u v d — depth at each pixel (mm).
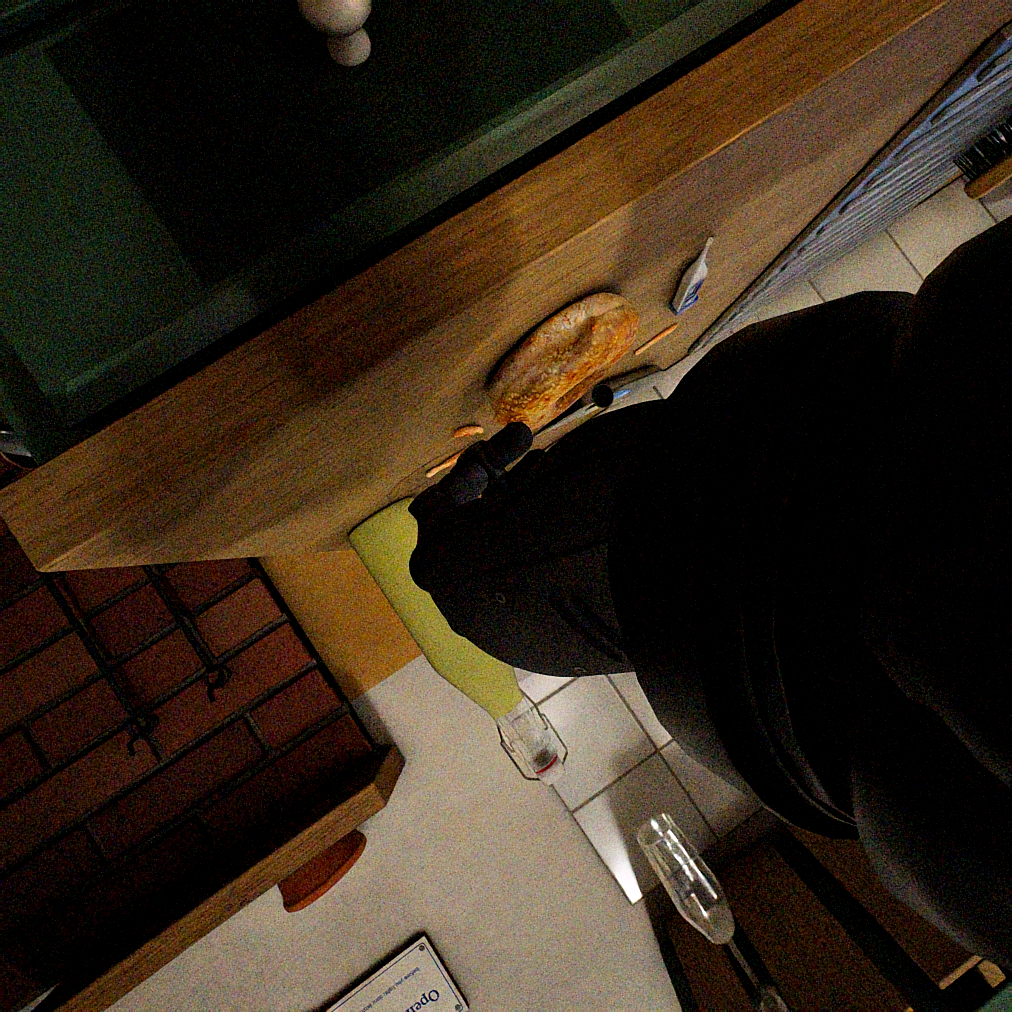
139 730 762
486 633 126
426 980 768
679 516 57
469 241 212
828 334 61
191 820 754
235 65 226
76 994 644
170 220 220
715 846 806
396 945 779
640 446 72
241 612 778
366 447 295
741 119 221
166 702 766
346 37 219
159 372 220
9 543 776
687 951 709
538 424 325
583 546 92
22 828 745
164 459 201
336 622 813
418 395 269
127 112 223
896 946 604
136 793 753
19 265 216
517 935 786
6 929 735
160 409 203
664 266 325
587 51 232
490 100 229
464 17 232
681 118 220
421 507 171
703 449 57
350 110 226
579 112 235
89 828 756
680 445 60
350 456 292
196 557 288
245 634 775
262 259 220
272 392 205
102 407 218
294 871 674
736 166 247
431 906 785
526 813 800
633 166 217
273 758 771
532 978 782
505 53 231
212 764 759
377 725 803
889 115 324
